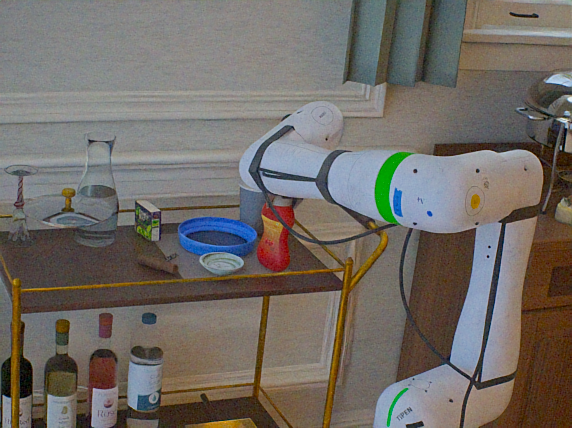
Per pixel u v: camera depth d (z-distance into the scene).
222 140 2.829
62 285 2.374
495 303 2.048
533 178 1.980
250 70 2.792
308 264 2.627
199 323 2.991
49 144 2.655
